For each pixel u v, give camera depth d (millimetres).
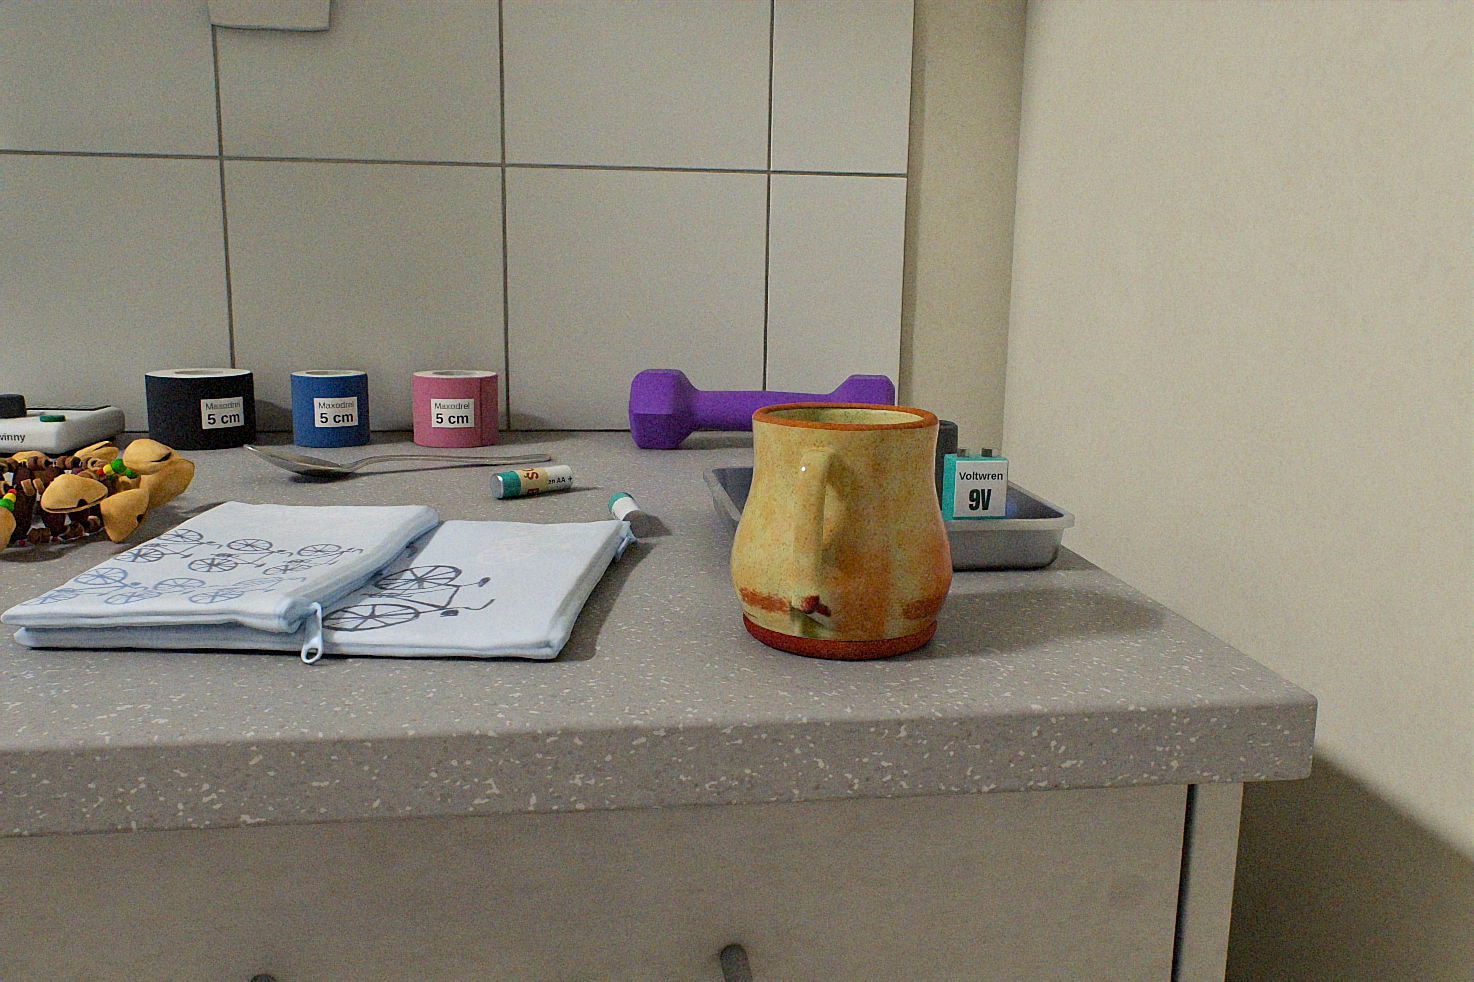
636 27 929
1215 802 464
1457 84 507
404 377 953
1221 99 688
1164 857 465
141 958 417
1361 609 571
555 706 395
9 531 560
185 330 924
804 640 443
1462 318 505
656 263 963
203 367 931
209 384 857
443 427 887
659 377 889
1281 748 418
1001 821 453
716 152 954
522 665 433
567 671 428
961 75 975
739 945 447
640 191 952
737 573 454
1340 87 583
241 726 374
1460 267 506
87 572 479
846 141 966
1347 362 579
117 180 899
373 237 931
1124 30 805
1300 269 616
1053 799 454
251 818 373
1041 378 950
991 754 403
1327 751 598
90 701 392
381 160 922
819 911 449
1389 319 550
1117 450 821
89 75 884
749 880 443
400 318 945
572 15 921
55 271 904
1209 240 702
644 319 970
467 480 770
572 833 430
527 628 440
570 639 463
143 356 924
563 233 949
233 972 423
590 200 948
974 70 976
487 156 932
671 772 389
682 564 575
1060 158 910
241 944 421
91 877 410
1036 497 617
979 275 1007
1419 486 531
